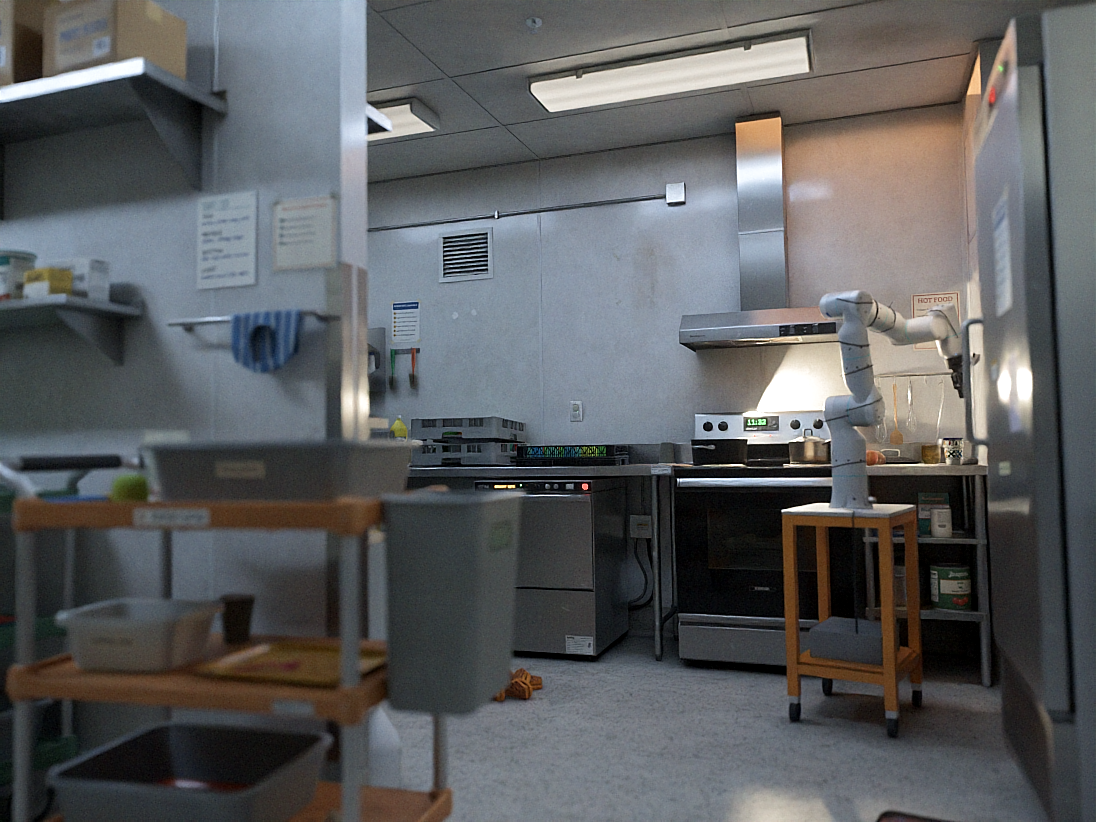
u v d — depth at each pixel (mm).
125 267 2498
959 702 3305
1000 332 2250
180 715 2359
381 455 1833
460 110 4181
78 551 2510
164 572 2188
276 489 1716
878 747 2829
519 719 3184
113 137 2536
